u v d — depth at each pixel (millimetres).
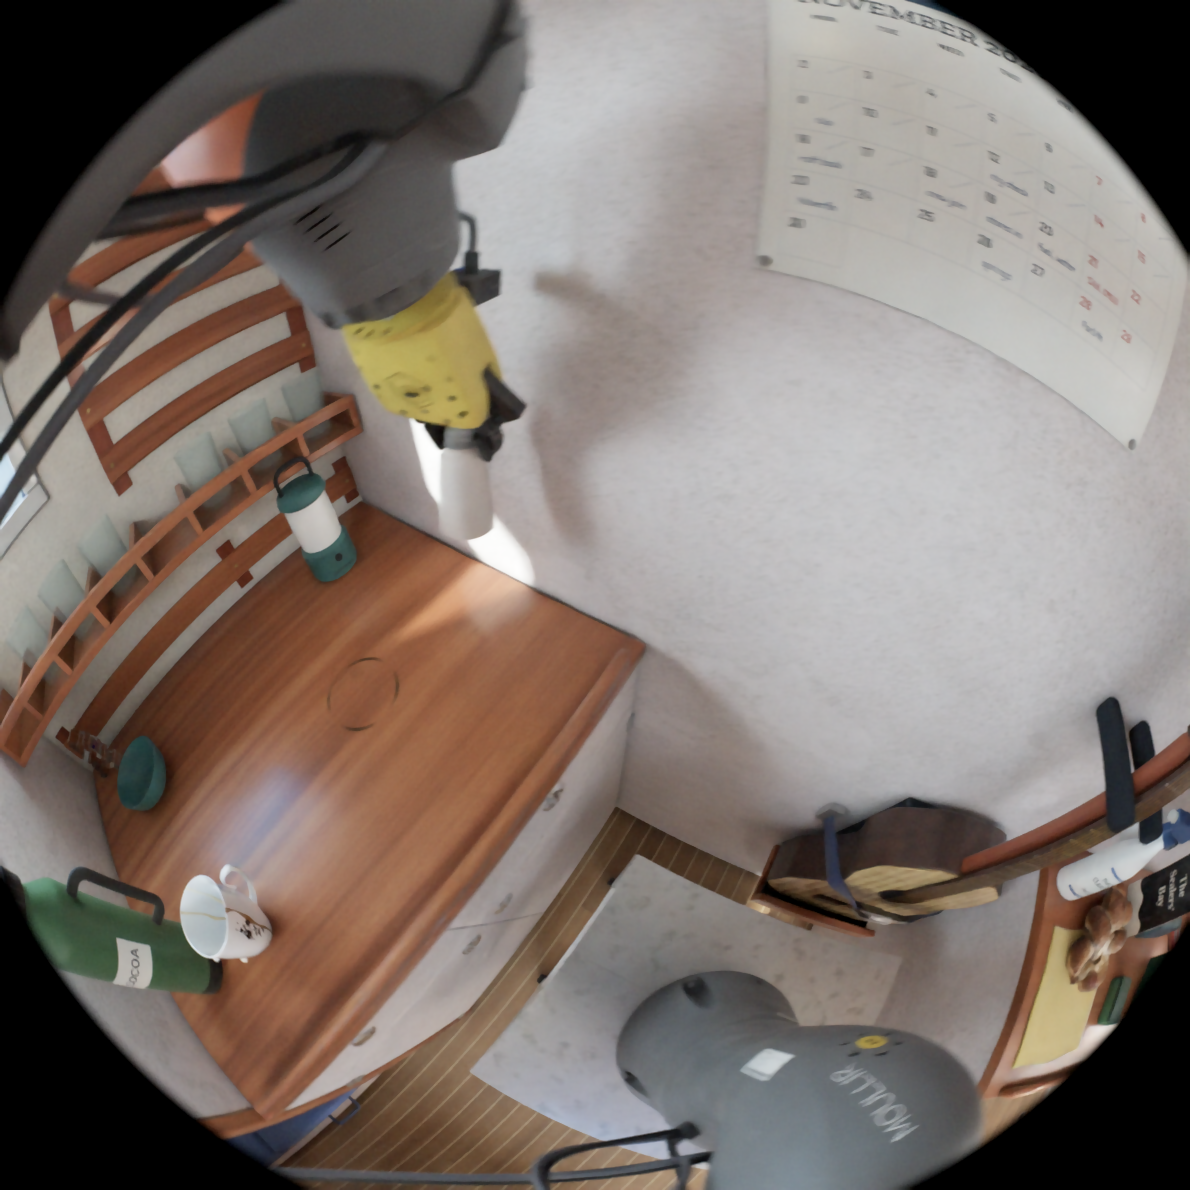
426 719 429
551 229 234
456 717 434
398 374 222
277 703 420
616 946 393
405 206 106
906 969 409
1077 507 145
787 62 73
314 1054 123
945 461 202
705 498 338
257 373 425
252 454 403
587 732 432
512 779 389
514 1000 750
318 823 325
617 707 541
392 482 622
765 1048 138
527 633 520
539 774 362
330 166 64
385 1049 262
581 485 405
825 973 334
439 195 116
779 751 521
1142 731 130
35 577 149
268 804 326
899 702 348
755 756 563
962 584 241
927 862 330
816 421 243
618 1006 331
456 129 73
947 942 366
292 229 84
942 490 215
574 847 794
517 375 352
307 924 243
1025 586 203
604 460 369
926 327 159
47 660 146
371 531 665
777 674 426
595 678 477
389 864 310
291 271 107
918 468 218
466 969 446
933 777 378
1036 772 268
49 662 149
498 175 210
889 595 290
